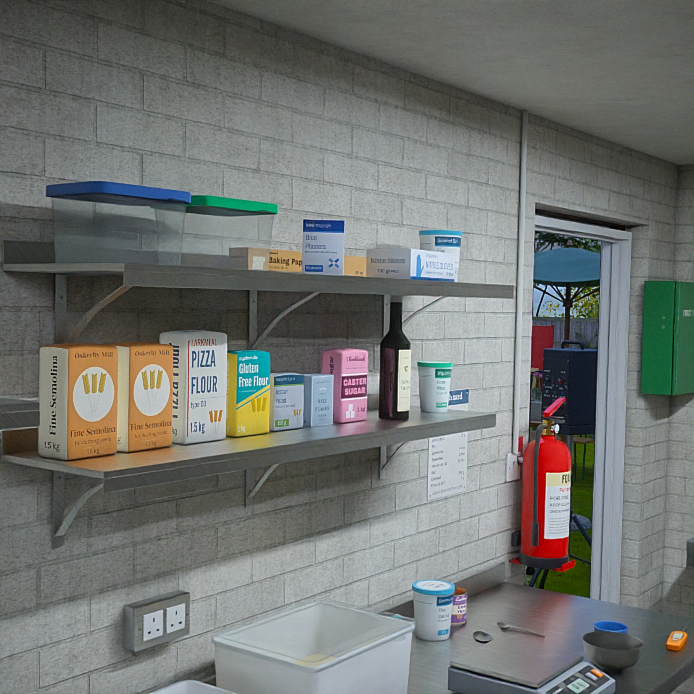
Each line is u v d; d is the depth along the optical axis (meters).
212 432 1.984
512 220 3.215
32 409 1.458
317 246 2.140
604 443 4.205
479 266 3.063
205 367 1.961
